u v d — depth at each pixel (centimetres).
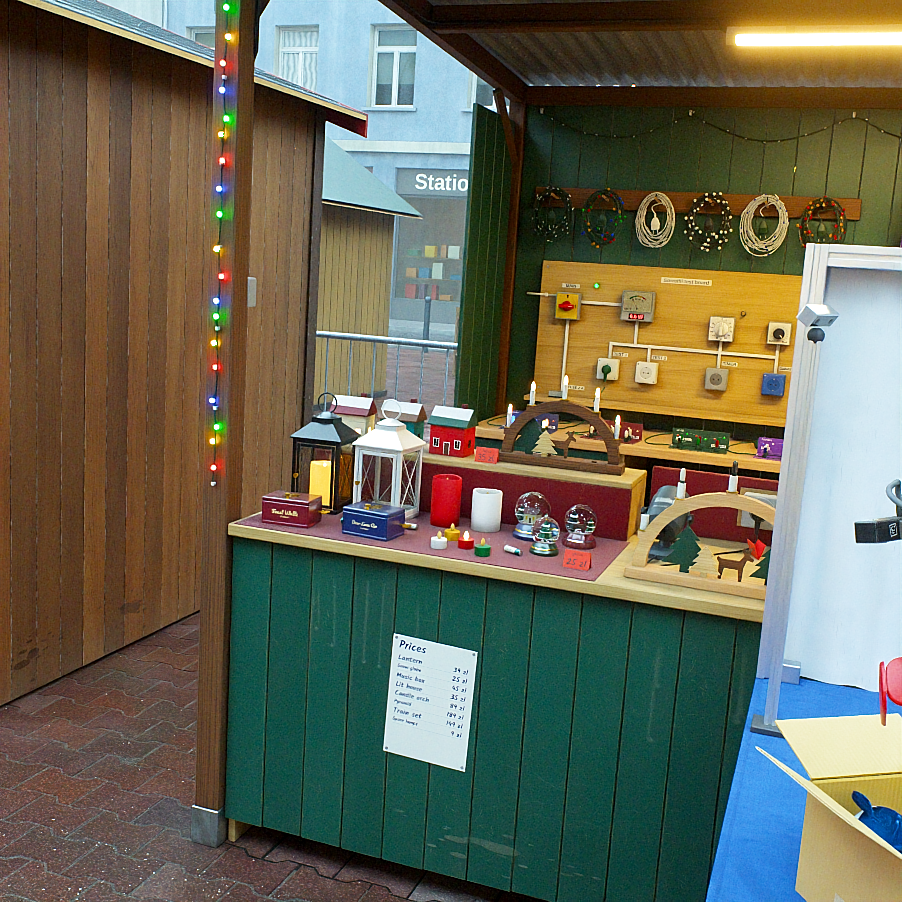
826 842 134.0
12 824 287.3
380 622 259.7
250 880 268.7
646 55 404.8
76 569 384.2
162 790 310.3
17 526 353.8
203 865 274.0
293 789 274.8
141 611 423.7
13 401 345.5
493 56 413.1
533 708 249.0
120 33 348.2
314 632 266.4
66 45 349.0
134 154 387.1
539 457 287.8
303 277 515.1
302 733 271.7
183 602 451.1
